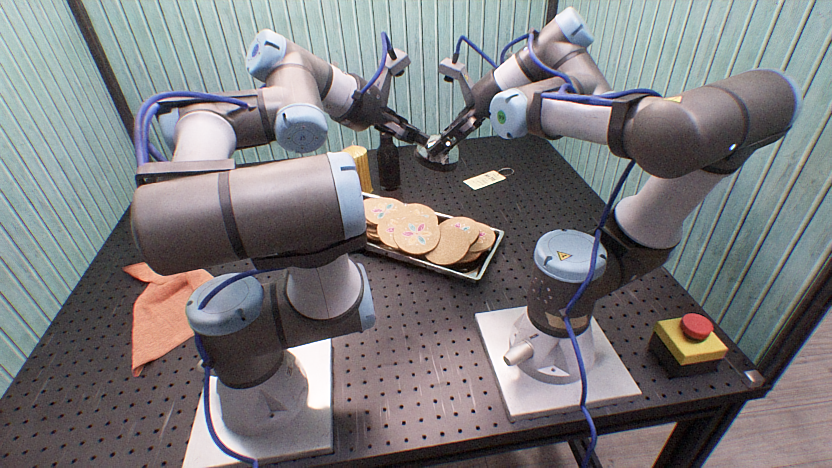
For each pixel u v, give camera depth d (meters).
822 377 1.658
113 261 0.964
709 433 0.740
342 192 0.353
